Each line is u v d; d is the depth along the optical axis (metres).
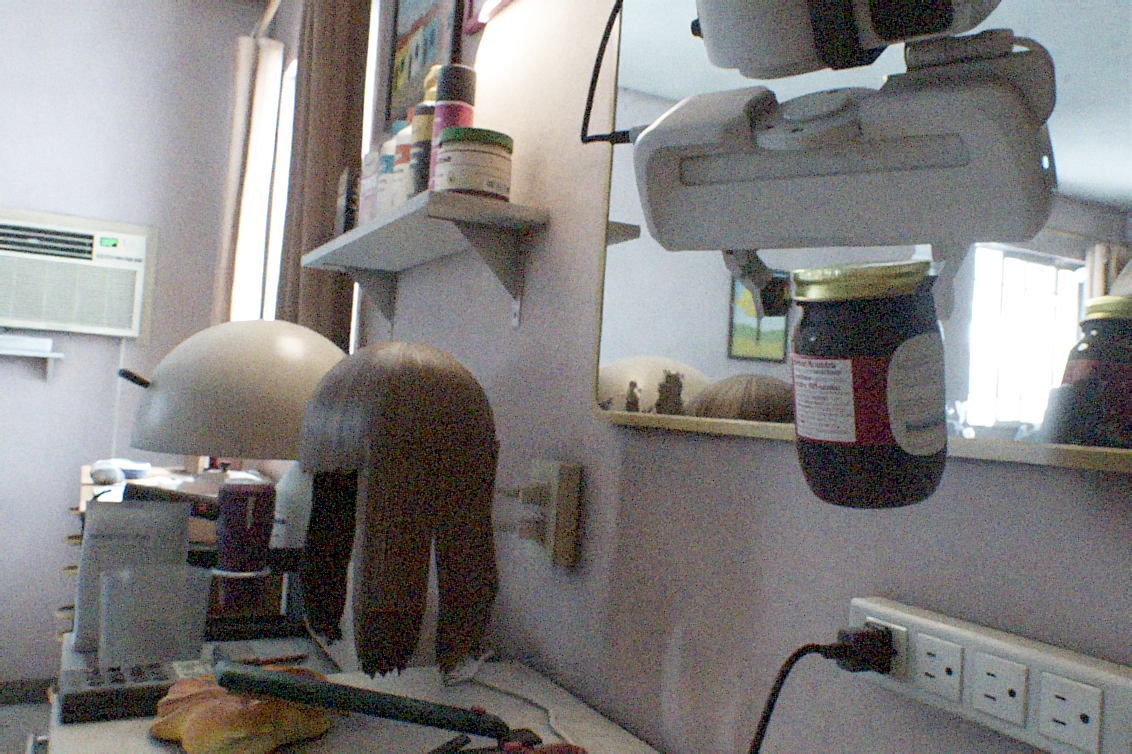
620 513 0.994
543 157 1.241
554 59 1.235
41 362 3.088
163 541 1.233
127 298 3.109
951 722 0.607
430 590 1.244
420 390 0.862
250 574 1.387
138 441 1.114
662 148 0.479
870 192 0.444
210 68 3.334
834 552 0.711
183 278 3.288
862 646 0.603
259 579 1.415
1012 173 0.406
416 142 1.363
